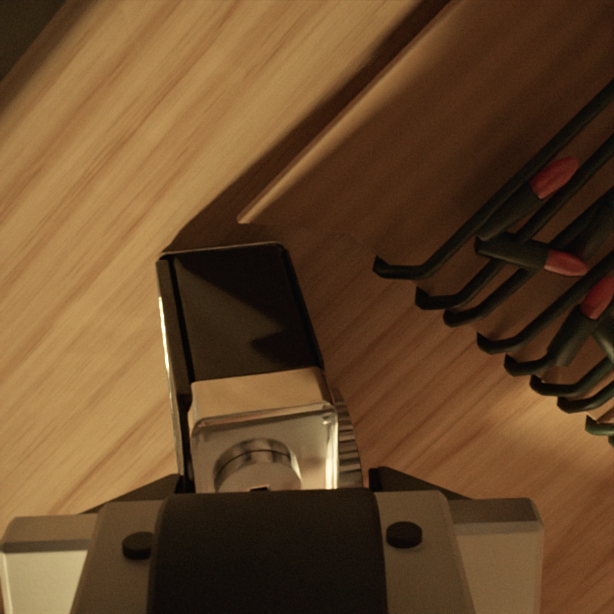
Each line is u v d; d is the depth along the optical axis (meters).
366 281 0.283
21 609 0.214
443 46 0.230
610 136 0.243
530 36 0.234
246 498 0.162
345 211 0.247
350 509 0.159
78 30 0.230
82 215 0.252
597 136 0.253
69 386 0.279
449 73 0.234
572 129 0.236
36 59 0.239
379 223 0.252
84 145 0.243
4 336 0.265
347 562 0.150
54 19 0.244
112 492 0.302
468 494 0.338
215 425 0.219
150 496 0.243
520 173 0.240
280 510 0.158
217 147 0.251
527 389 0.319
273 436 0.224
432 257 0.248
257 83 0.245
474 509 0.224
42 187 0.246
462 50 0.232
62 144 0.241
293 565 0.149
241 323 0.243
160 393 0.287
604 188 0.262
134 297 0.268
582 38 0.237
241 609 0.145
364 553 0.151
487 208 0.243
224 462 0.225
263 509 0.158
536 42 0.235
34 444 0.286
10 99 0.238
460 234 0.246
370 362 0.299
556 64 0.239
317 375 0.230
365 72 0.249
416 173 0.246
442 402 0.314
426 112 0.238
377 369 0.301
